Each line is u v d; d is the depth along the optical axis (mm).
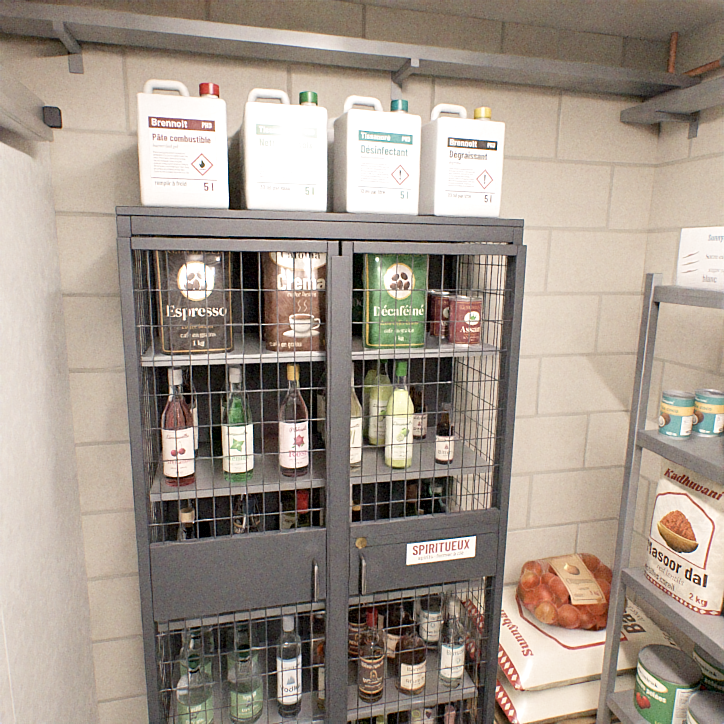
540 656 1763
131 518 1788
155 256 1329
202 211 1258
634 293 2086
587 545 2255
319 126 1311
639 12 1693
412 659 1607
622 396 2159
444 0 1633
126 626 1852
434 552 1544
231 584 1417
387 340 1486
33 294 1351
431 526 1527
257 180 1302
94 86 1537
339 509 1446
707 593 1359
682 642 1953
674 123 1915
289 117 1292
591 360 2095
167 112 1228
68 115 1535
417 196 1408
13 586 1165
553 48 1831
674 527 1424
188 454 1421
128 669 1881
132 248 1213
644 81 1749
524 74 1693
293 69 1652
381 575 1518
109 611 1829
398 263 1467
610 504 2245
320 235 1331
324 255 1421
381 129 1345
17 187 1266
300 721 1626
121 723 1912
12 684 1142
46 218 1474
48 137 1299
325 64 1673
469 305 1526
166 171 1250
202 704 1550
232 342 1420
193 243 1241
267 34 1465
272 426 1813
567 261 1991
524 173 1889
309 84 1670
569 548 2235
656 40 1911
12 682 1142
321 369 1817
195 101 1237
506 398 1515
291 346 1423
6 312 1176
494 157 1438
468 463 1617
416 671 1706
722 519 1323
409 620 1740
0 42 1467
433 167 1417
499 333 1980
